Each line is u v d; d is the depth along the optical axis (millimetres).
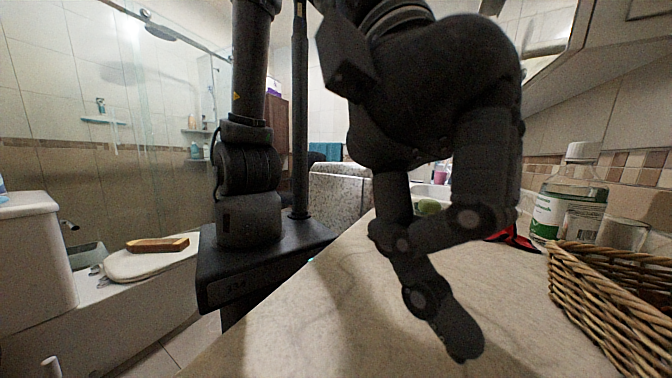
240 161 362
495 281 248
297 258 409
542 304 211
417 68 62
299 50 510
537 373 141
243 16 308
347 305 197
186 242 1002
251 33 319
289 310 188
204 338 949
